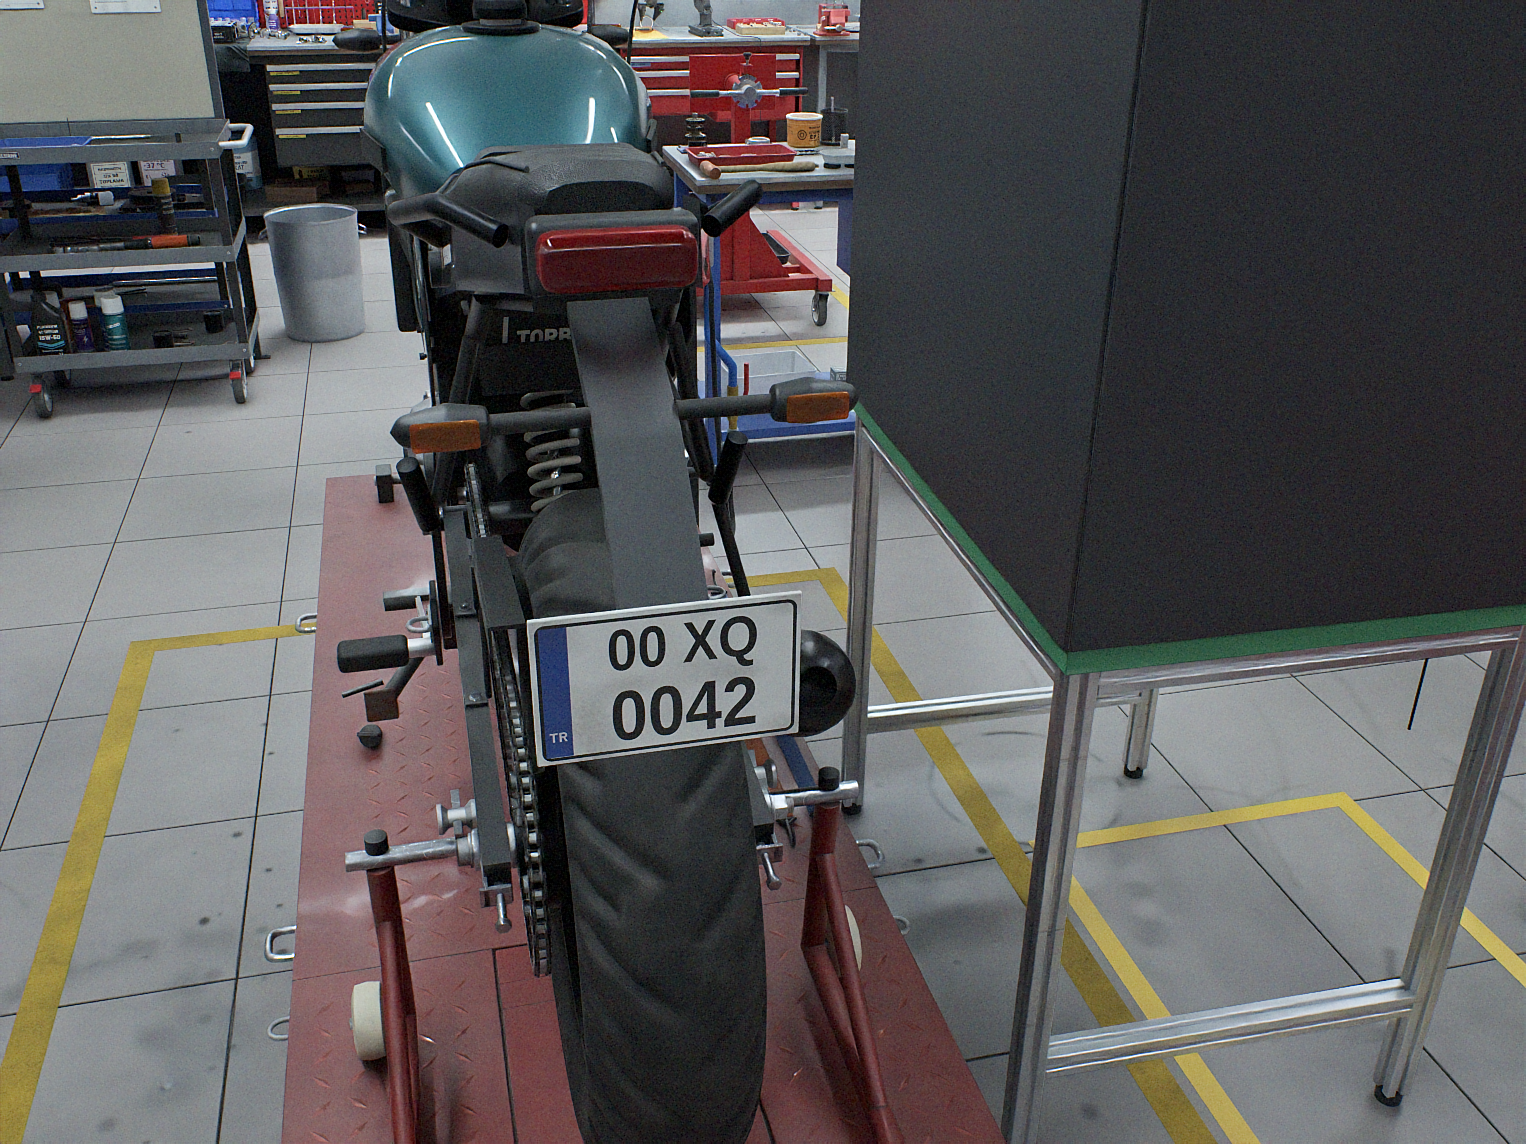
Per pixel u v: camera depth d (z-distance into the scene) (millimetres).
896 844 2615
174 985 2267
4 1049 2141
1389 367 1478
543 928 1167
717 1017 998
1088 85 1375
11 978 2278
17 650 3225
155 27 4597
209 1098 2060
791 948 1637
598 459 937
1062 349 1489
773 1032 1518
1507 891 2513
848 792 1435
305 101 6464
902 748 2902
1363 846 2625
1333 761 2876
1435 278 1443
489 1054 1486
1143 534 1503
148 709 3010
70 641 3265
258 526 3843
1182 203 1344
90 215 4848
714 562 2547
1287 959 2349
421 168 1558
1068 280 1459
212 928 2390
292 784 2767
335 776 1937
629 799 985
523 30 1690
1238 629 1589
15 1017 2201
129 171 6596
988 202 1657
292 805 2705
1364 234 1402
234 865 2541
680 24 7467
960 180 1741
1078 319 1444
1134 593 1535
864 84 2098
